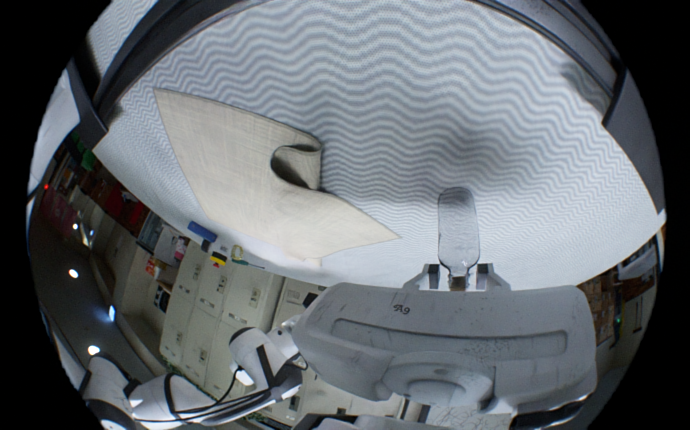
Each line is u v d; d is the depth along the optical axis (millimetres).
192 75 104
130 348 863
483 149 125
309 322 115
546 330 53
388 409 775
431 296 116
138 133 171
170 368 806
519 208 166
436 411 671
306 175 189
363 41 82
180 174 262
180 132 168
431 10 55
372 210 243
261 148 180
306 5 64
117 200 2362
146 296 1578
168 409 121
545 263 263
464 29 58
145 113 137
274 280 1157
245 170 218
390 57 88
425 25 64
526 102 77
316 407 811
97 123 83
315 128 150
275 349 337
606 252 151
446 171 158
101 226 1982
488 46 60
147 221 1628
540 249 225
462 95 96
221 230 502
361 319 115
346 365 77
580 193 107
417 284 148
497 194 161
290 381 277
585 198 107
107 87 52
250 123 152
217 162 213
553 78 51
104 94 60
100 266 1590
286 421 750
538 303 71
